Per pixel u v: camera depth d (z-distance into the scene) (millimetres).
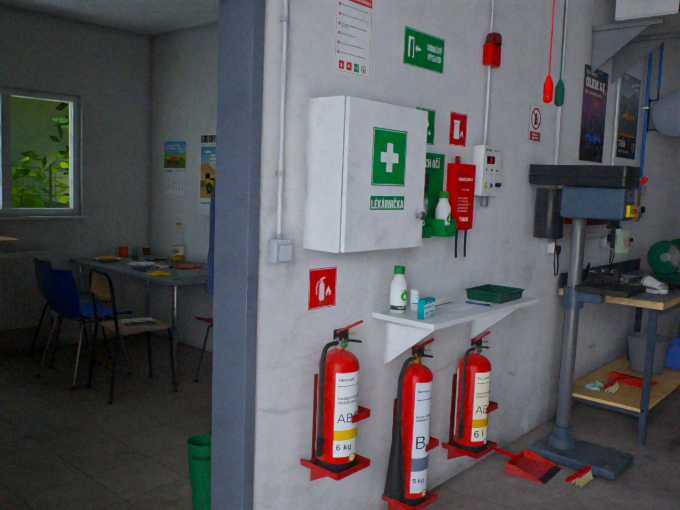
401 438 2684
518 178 3477
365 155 2197
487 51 3048
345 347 2326
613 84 4412
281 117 2125
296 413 2349
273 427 2267
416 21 2652
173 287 4466
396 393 2816
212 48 5204
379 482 2789
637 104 4817
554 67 3680
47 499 2864
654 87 5104
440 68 2815
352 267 2504
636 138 4888
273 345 2227
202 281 4567
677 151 5787
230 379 2178
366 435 2683
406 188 2394
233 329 2151
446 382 3126
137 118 5757
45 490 2945
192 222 5512
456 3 2861
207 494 2602
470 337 3258
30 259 5071
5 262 4928
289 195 2212
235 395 2165
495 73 3180
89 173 5473
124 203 5748
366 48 2433
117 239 5732
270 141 2122
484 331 3363
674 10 3662
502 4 3166
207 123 5300
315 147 2219
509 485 3193
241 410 2149
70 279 4332
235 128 2086
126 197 5757
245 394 2136
